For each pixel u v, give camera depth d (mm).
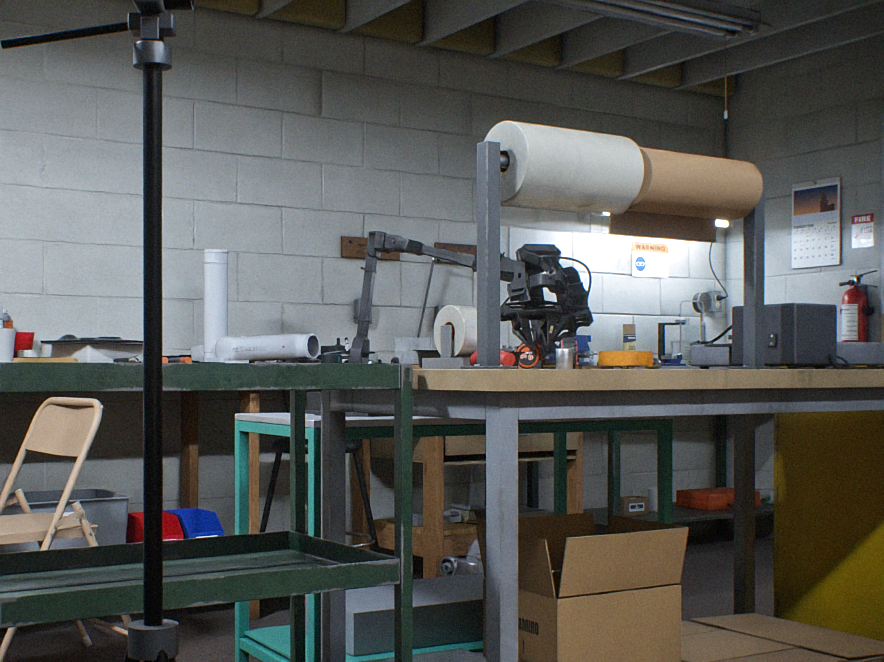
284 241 4951
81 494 4318
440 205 5365
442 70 5368
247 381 1936
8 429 4358
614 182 2073
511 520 1981
